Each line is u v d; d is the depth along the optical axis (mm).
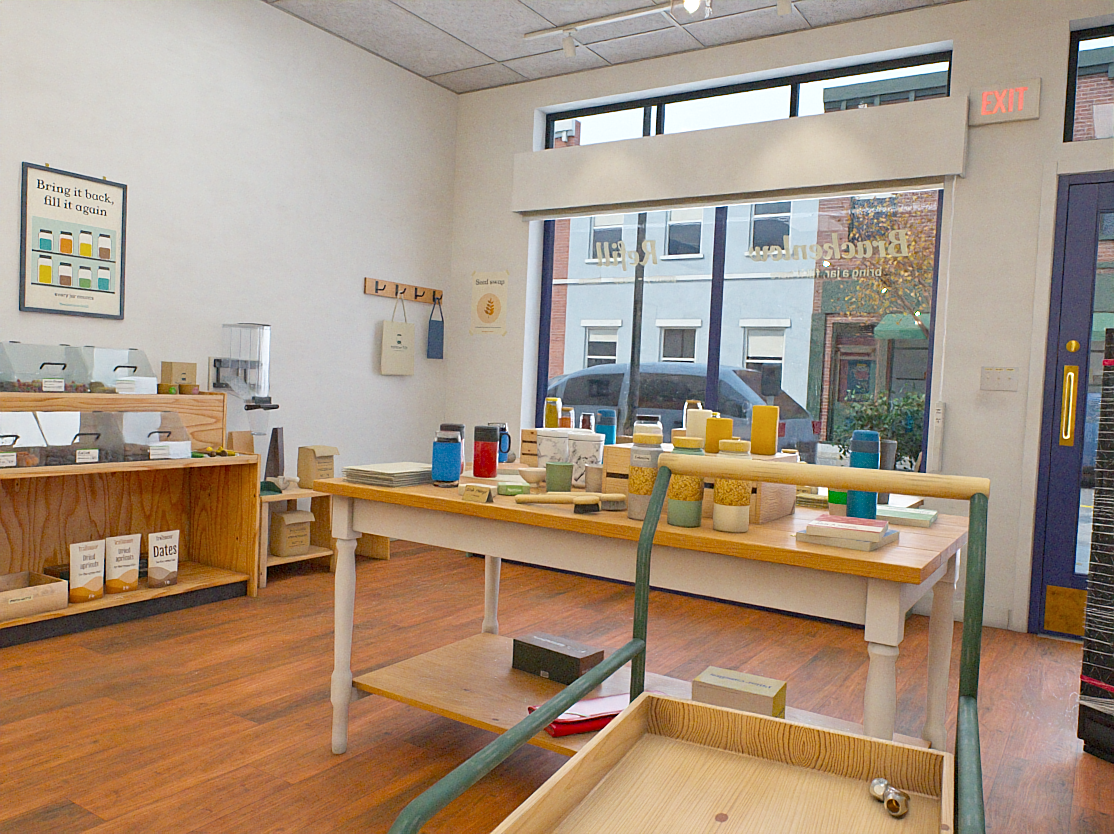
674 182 4943
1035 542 4070
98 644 3313
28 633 3296
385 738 2574
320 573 4648
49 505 3793
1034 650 3804
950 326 4265
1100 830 2212
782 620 4115
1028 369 4082
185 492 4348
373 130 5310
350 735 2585
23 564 3717
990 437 4173
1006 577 4141
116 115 3965
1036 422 4052
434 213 5822
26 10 3619
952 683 3310
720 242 5091
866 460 1957
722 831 946
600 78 5334
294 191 4836
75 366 3750
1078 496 3982
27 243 3669
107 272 3965
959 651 3737
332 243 5090
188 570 4157
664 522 1943
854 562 1617
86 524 3936
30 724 2560
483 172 5837
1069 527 3997
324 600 4101
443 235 5912
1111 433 2655
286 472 4908
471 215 5896
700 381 8930
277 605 3977
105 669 3047
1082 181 3952
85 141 3855
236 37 4466
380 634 3604
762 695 2146
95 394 3680
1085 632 2716
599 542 1986
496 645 2875
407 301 5654
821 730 1104
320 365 5069
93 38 3857
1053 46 4013
